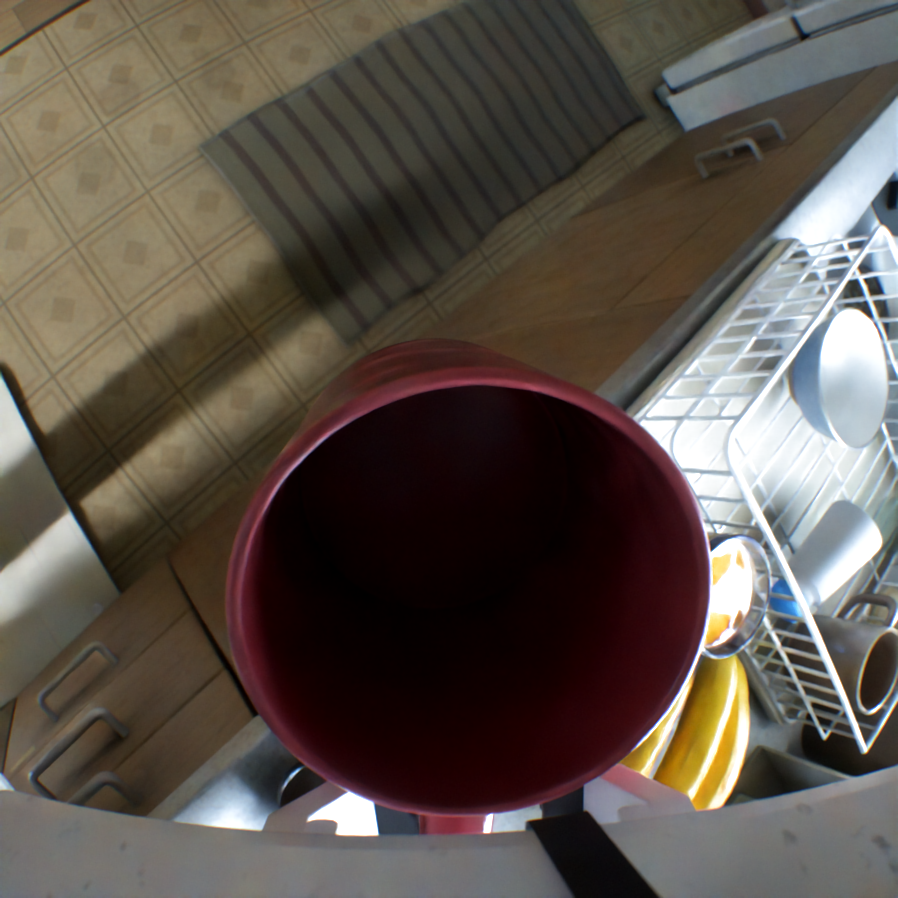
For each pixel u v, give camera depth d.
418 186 1.315
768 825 0.095
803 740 0.673
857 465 0.692
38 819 0.097
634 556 0.153
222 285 1.164
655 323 0.635
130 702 0.622
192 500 1.152
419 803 0.122
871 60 1.103
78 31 0.994
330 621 0.174
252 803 0.415
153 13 1.059
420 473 0.206
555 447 0.209
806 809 0.097
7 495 0.992
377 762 0.130
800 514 0.644
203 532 1.009
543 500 0.211
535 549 0.215
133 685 0.656
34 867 0.084
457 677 0.173
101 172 1.050
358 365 0.178
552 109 1.455
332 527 0.206
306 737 0.121
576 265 1.003
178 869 0.091
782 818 0.096
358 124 1.255
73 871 0.085
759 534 0.615
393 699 0.157
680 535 0.124
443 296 1.356
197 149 1.127
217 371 1.166
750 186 0.832
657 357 0.556
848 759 0.619
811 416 0.557
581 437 0.178
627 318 0.690
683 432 0.565
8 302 0.990
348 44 1.243
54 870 0.084
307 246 1.219
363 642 0.178
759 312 0.608
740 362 0.596
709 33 1.706
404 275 1.307
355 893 0.089
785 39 1.222
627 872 0.084
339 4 1.228
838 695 0.517
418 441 0.204
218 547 0.889
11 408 0.992
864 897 0.073
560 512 0.214
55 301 1.030
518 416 0.206
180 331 1.134
